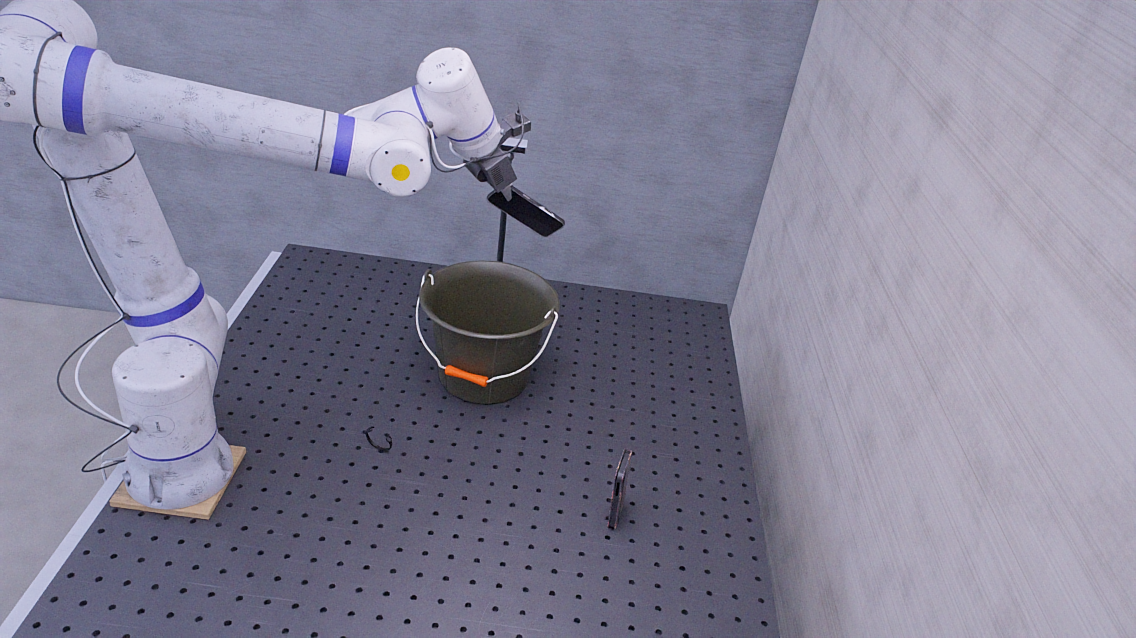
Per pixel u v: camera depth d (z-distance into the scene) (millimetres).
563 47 2709
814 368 2190
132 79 1267
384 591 1553
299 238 3167
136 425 1539
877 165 1933
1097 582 1041
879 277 1838
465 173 2977
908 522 1558
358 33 2723
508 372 1952
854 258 2003
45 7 1328
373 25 2706
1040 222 1258
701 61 2708
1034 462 1198
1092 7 1200
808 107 2548
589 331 2303
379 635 1479
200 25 2739
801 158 2553
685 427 2022
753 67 2709
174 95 1281
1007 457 1266
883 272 1820
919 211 1679
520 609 1554
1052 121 1261
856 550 1778
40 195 3130
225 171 3029
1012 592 1212
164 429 1544
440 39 2718
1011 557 1225
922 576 1481
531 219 1819
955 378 1452
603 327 2326
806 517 2109
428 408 1975
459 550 1648
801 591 2079
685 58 2706
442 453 1860
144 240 1538
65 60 1225
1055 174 1236
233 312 2199
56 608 1454
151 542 1585
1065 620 1091
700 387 2155
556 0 2629
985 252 1405
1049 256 1225
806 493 2131
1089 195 1151
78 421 2901
